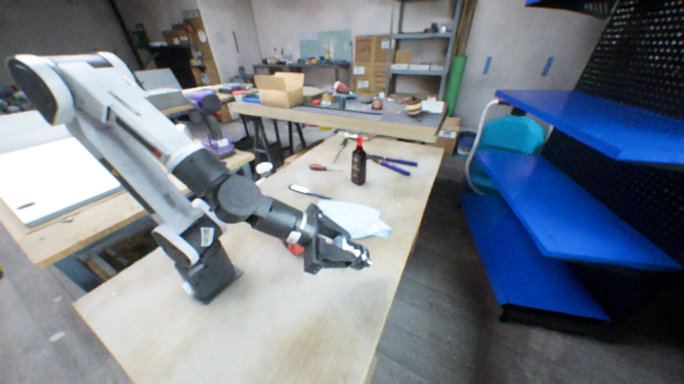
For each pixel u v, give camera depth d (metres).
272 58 3.927
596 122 0.768
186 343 0.383
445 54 2.823
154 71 3.587
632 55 0.946
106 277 1.043
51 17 3.906
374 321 0.406
